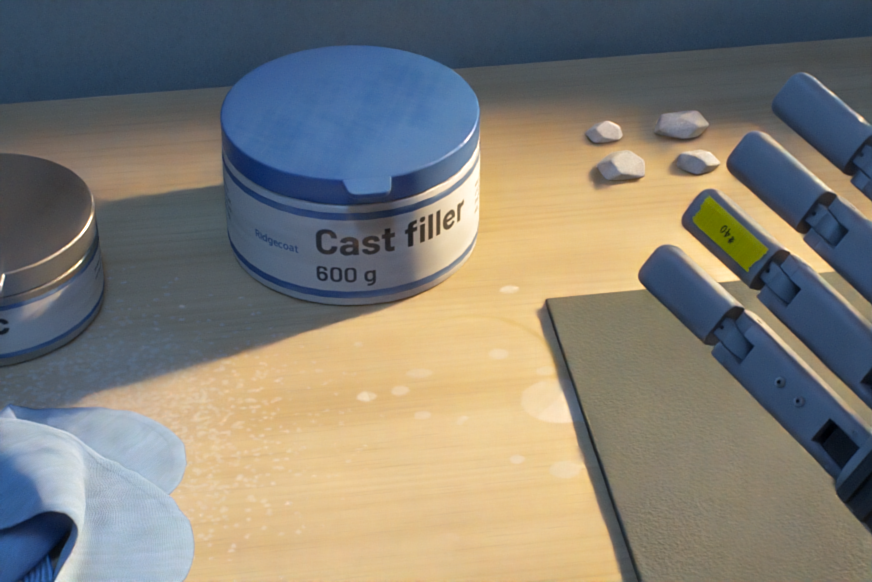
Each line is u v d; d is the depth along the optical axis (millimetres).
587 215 996
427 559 803
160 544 804
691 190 1015
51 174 931
